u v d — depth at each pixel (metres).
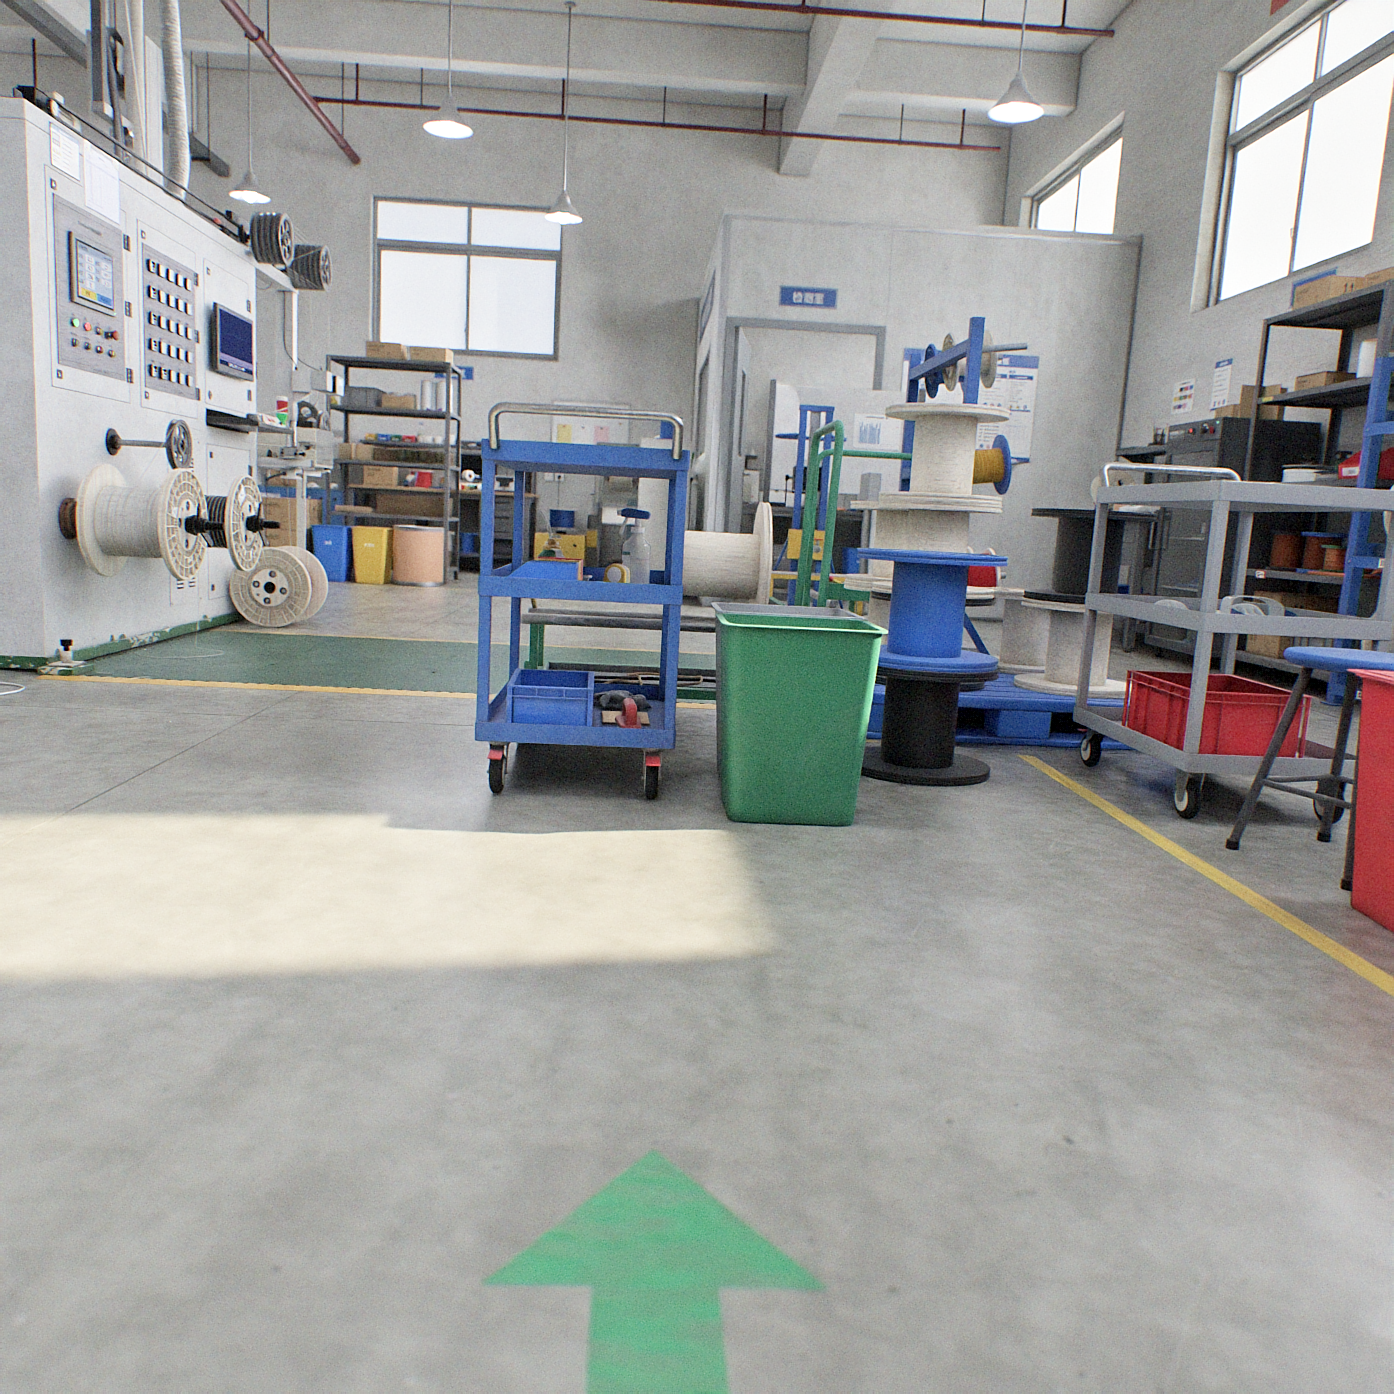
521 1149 1.196
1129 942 1.911
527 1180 1.142
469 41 9.473
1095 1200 1.160
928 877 2.209
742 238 8.213
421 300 11.697
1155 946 1.899
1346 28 6.220
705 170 11.479
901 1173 1.190
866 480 6.003
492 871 2.103
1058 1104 1.352
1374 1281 1.055
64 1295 0.945
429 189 11.380
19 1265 0.978
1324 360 6.036
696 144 11.436
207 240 5.316
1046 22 9.161
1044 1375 0.914
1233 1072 1.459
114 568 4.203
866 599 4.891
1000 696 3.657
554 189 11.438
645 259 11.586
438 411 9.403
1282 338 6.446
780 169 11.387
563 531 11.628
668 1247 1.048
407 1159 1.167
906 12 9.118
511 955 1.713
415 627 6.141
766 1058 1.428
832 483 3.325
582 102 11.322
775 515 11.491
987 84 9.725
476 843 2.272
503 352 11.777
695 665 5.151
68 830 2.212
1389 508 2.638
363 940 1.740
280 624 5.793
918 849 2.399
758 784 2.514
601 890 2.030
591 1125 1.250
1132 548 6.830
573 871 2.128
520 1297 0.972
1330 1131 1.324
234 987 1.550
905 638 3.068
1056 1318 0.982
